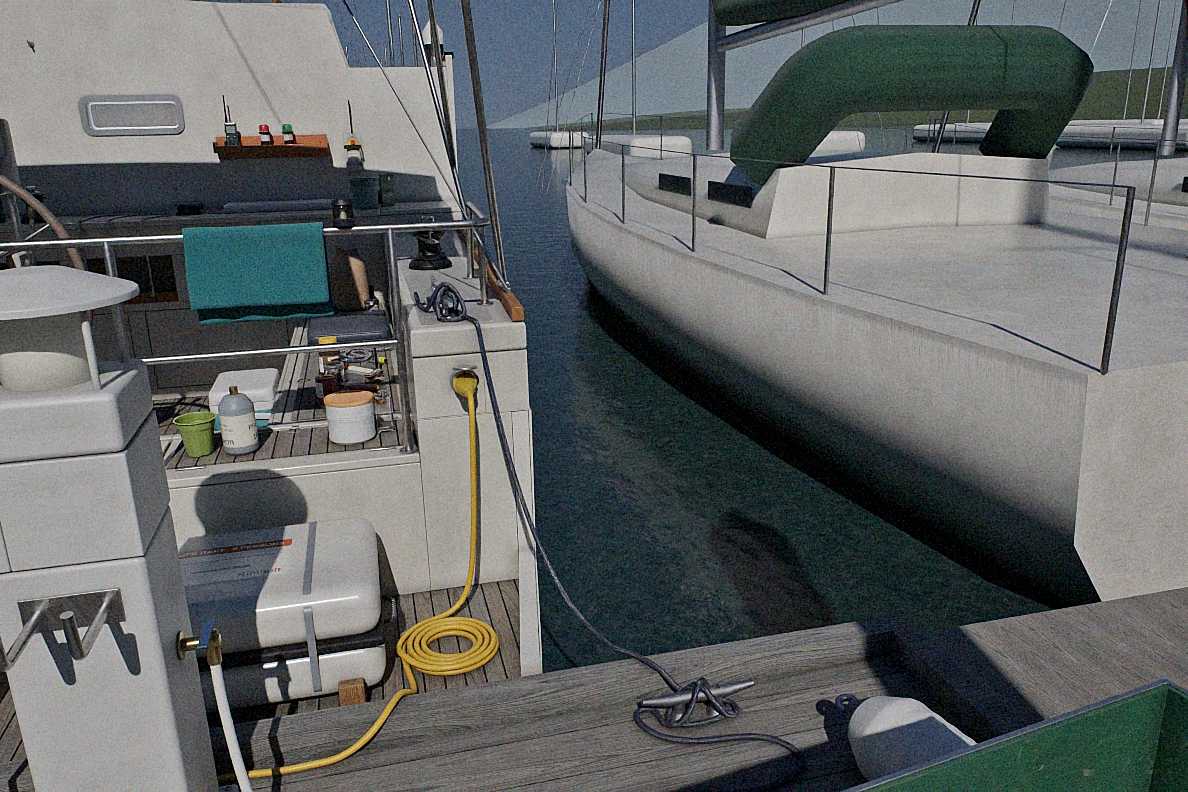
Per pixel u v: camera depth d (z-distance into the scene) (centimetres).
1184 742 113.8
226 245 235.3
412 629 249.8
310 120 501.0
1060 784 111.5
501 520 275.4
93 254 451.4
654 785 193.5
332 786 195.3
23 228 439.3
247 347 482.4
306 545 236.0
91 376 140.3
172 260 461.3
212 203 500.5
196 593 212.8
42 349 140.0
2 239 439.7
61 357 141.8
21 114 466.3
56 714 151.4
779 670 231.1
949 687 214.3
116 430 141.2
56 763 153.8
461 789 193.6
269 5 483.3
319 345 249.7
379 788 194.4
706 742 205.5
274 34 484.8
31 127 469.0
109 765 156.3
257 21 481.0
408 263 372.6
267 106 493.7
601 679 218.9
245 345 481.9
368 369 351.5
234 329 478.2
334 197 515.5
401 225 245.8
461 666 233.0
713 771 197.3
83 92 470.4
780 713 216.0
